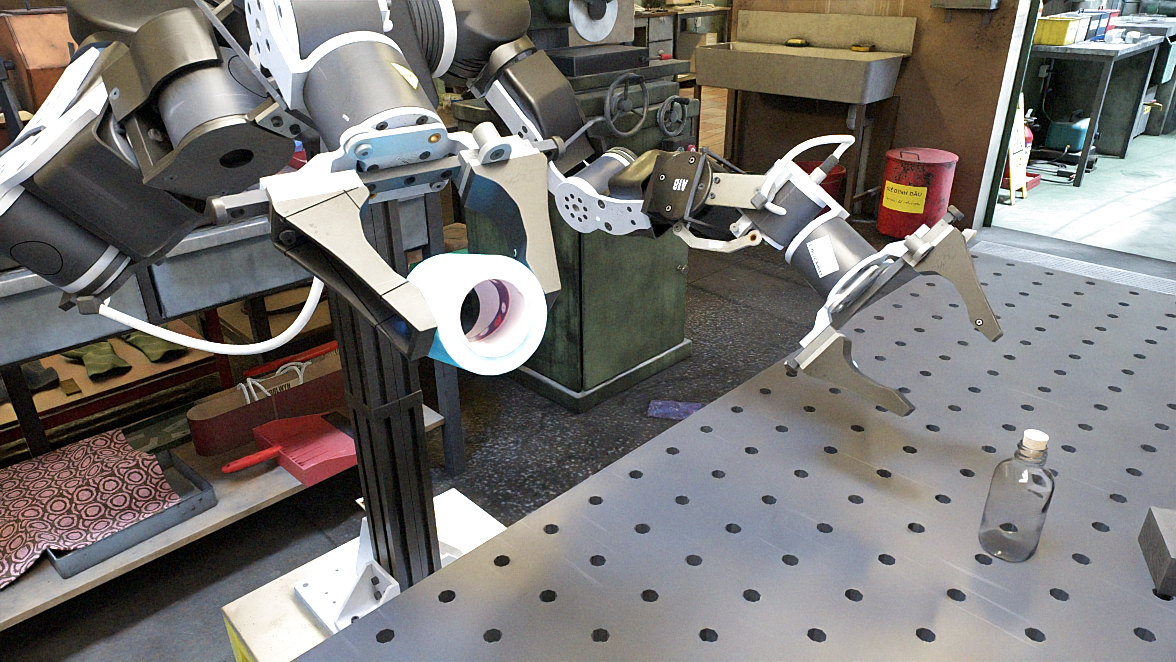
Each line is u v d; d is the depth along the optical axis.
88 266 0.465
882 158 3.908
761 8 4.203
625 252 2.259
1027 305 1.003
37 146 0.426
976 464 0.693
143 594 1.685
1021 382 0.823
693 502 0.649
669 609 0.543
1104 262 3.409
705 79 4.102
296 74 0.374
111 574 1.498
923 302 1.016
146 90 0.413
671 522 0.627
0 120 1.757
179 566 1.762
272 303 2.561
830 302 0.618
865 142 3.930
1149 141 5.556
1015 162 4.173
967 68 3.568
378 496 0.901
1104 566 0.576
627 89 1.997
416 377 0.862
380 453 0.860
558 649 0.513
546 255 0.367
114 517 1.620
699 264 3.449
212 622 1.611
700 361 2.623
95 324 1.330
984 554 0.589
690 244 0.694
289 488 1.725
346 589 1.026
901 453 0.709
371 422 0.847
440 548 1.049
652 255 2.353
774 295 3.124
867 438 0.732
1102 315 0.972
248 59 0.404
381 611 0.545
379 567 0.965
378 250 0.780
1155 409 0.772
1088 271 3.303
